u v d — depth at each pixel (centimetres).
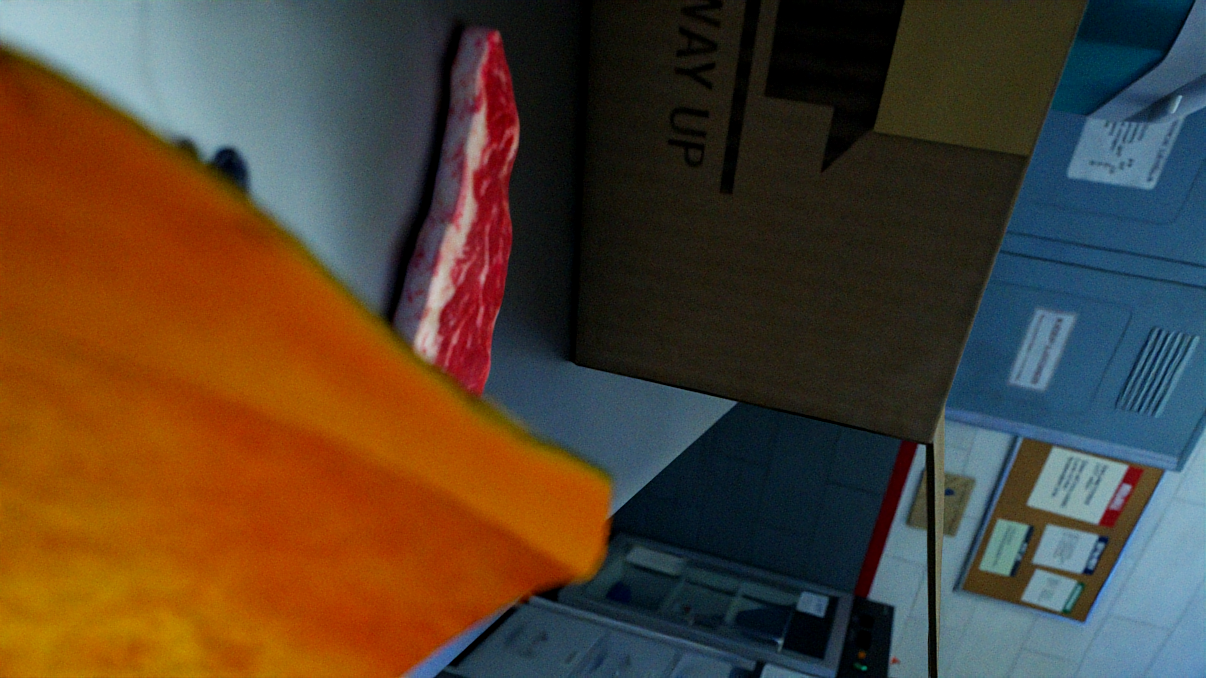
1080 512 252.7
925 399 28.3
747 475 281.8
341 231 17.2
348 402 8.0
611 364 31.2
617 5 24.3
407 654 11.7
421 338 19.6
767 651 236.2
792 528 287.3
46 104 6.8
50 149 6.7
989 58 22.3
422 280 19.4
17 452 7.6
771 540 292.4
